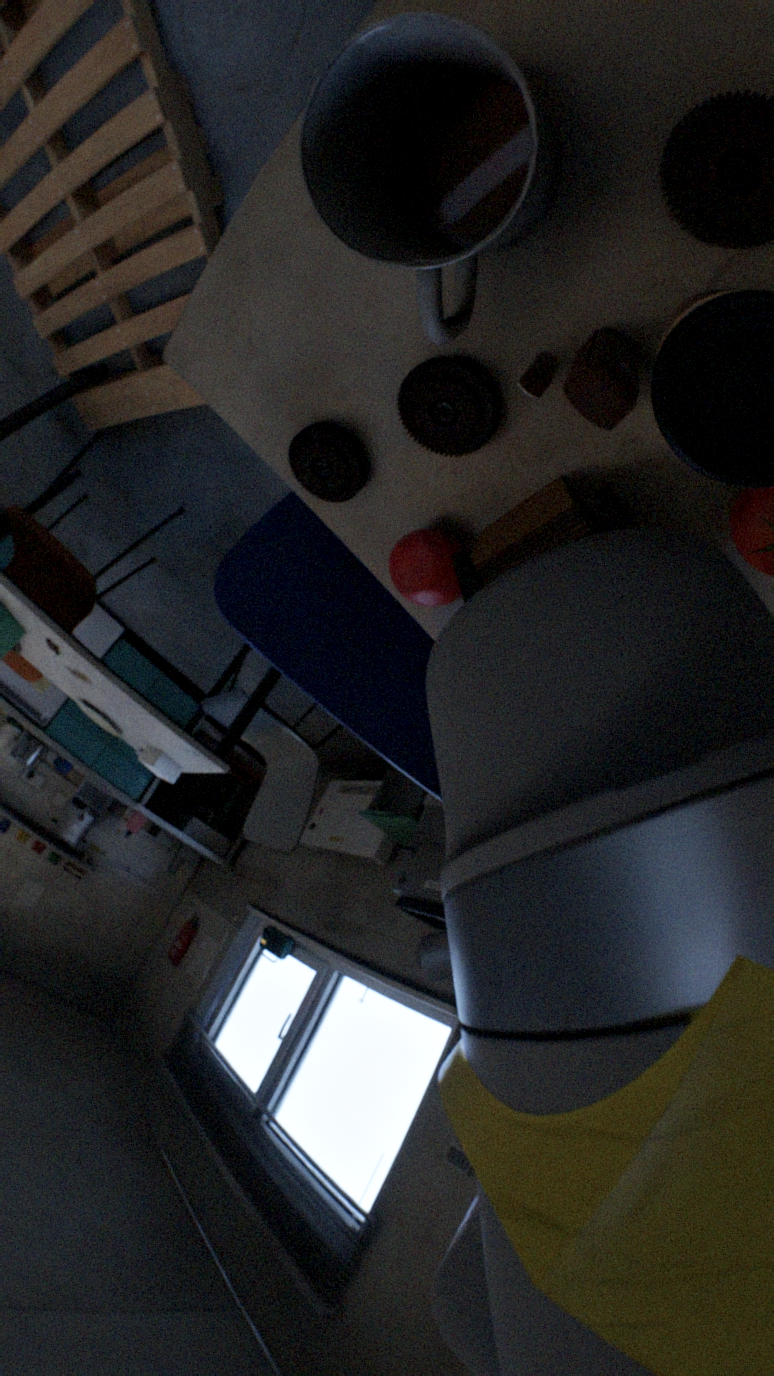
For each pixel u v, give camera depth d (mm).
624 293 165
